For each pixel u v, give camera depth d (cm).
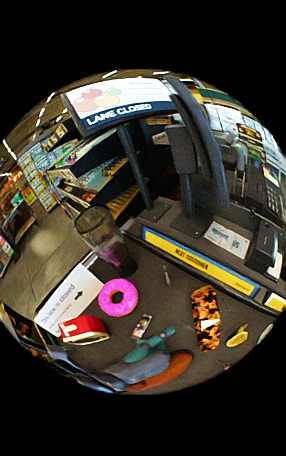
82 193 63.8
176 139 26.7
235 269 28.3
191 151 27.9
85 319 25.0
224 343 17.6
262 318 15.6
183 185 36.9
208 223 42.3
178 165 32.3
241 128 82.4
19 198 238.0
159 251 39.0
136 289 36.1
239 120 278.5
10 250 208.6
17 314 75.0
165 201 56.2
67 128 29.8
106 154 45.2
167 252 39.2
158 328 27.2
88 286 36.5
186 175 34.1
